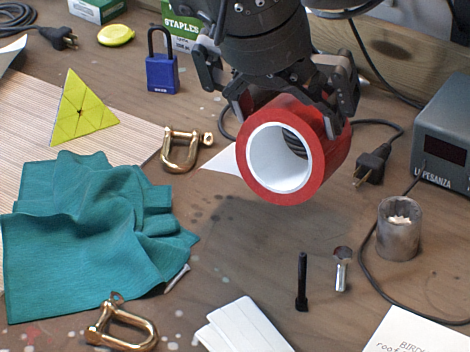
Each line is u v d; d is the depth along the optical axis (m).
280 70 0.656
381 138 0.985
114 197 0.873
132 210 0.859
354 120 0.997
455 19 0.966
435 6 1.005
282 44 0.634
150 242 0.821
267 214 0.890
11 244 0.855
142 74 1.109
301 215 0.887
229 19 0.602
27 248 0.851
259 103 1.047
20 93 1.078
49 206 0.896
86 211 0.850
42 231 0.865
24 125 1.022
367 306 0.785
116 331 0.772
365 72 1.067
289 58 0.649
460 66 0.974
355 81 0.692
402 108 1.031
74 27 1.218
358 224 0.873
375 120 1.004
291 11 0.613
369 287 0.804
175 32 1.136
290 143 0.983
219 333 0.758
